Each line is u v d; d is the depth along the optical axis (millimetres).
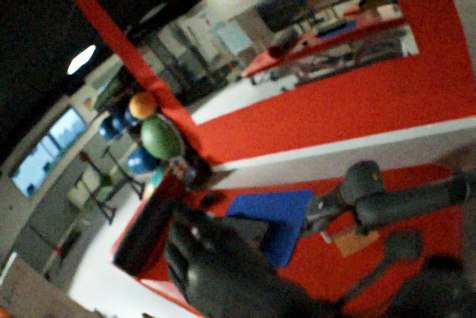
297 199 923
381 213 410
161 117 2515
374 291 511
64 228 5154
